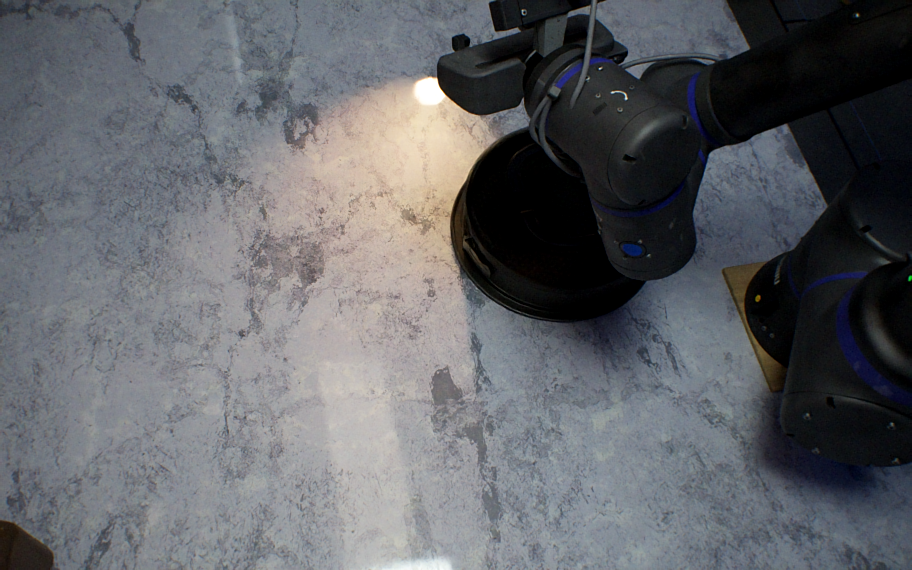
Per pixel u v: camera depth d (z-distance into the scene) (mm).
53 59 1485
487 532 1146
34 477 1145
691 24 1614
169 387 1216
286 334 1265
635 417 1235
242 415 1203
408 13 1585
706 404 1251
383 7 1589
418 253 1344
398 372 1247
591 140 844
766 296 1269
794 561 1151
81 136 1412
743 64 908
